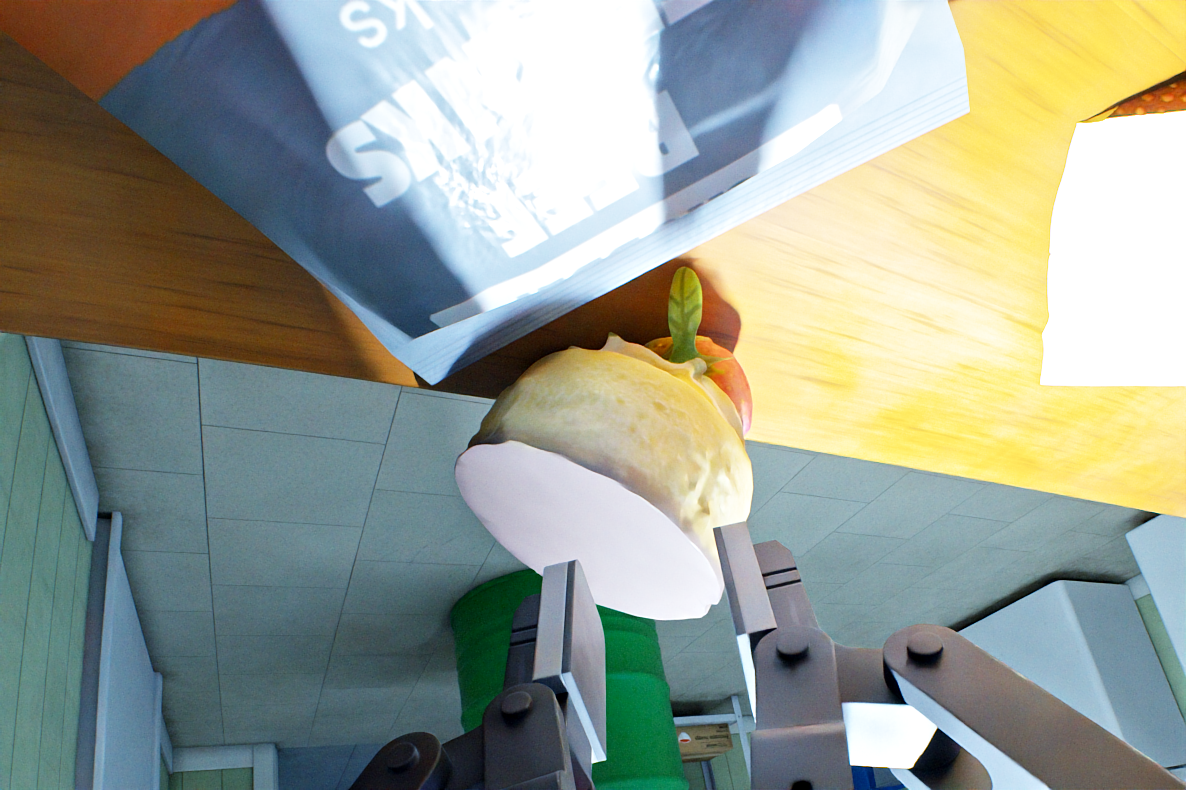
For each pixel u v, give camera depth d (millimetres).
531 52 96
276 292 174
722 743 3524
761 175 147
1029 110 165
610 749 1828
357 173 107
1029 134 171
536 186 116
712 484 181
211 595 1766
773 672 111
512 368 215
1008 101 162
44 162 133
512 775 107
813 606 2651
